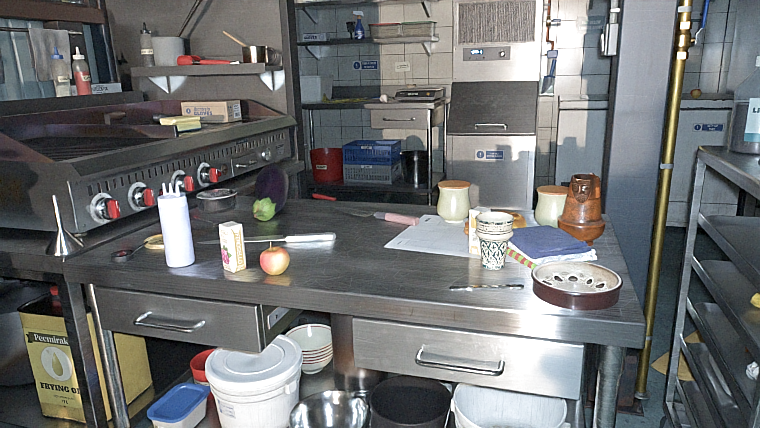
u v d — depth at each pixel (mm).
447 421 1265
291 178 2447
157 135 1847
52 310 1466
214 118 2276
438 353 982
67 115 2082
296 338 1768
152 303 1161
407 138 4585
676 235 3419
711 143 3268
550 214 1311
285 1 2332
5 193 1401
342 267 1143
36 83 2402
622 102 1507
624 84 1493
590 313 903
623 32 1460
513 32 3606
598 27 3921
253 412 1389
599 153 3476
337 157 4236
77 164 1319
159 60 2432
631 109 1505
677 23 1469
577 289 988
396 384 1402
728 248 1132
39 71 2244
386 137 4639
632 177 1552
